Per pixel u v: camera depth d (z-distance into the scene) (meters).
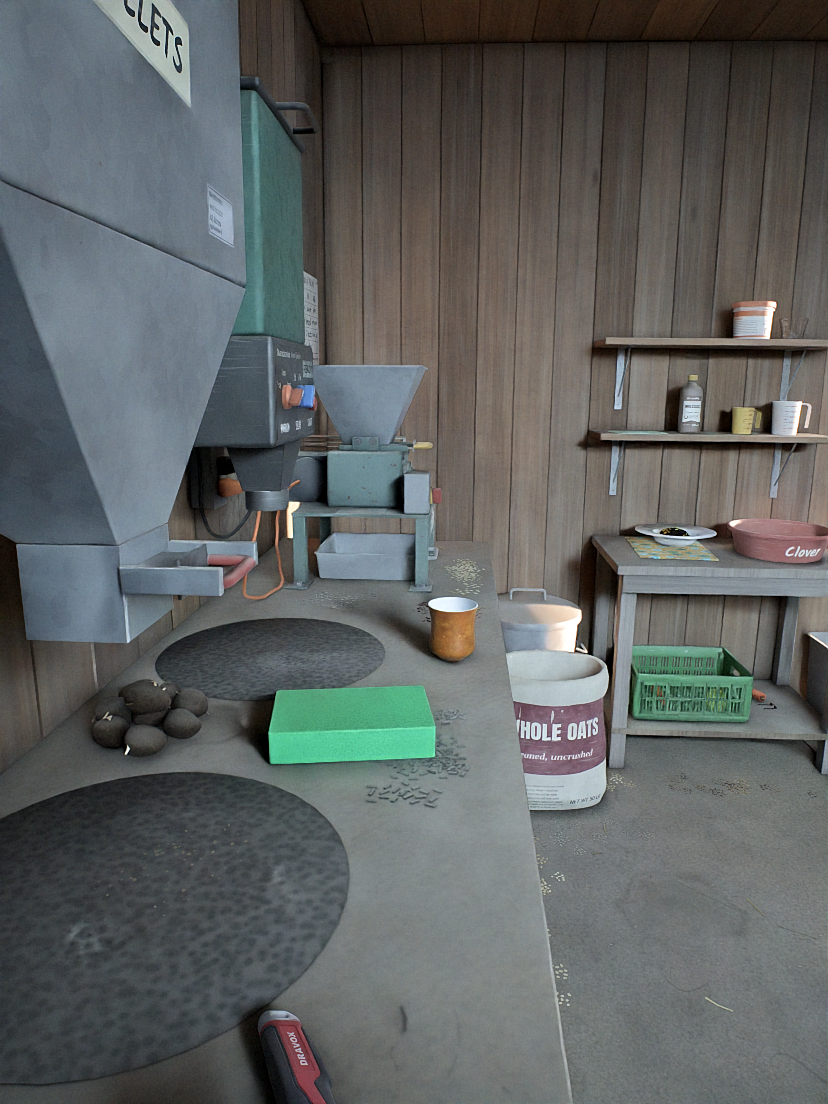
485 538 2.855
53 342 0.405
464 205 2.606
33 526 0.519
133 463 0.533
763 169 2.516
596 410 2.726
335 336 2.732
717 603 2.848
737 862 2.002
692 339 2.432
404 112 2.554
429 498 1.601
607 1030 1.470
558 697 2.130
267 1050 0.461
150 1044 0.482
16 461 0.469
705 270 2.597
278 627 1.333
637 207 2.569
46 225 0.381
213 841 0.704
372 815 0.757
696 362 2.665
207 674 1.114
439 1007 0.520
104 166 0.435
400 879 0.658
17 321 0.386
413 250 2.650
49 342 0.401
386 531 2.876
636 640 2.901
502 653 1.222
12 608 0.852
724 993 1.560
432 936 0.589
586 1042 1.442
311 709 0.907
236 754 0.880
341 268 2.679
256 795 0.785
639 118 2.508
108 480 0.498
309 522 2.518
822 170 2.502
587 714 2.189
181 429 0.616
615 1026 1.479
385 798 0.787
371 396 1.607
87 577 0.537
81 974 0.540
